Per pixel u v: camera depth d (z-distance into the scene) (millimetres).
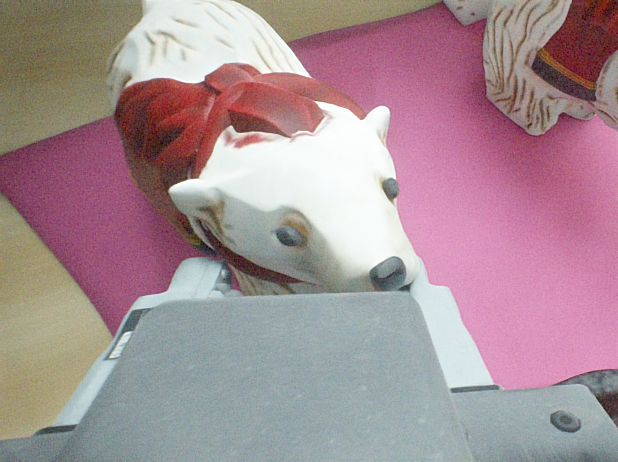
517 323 289
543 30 253
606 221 327
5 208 232
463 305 282
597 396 284
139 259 241
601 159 339
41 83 250
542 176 322
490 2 279
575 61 252
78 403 90
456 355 111
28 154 239
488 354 279
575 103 318
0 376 216
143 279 239
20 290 225
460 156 308
